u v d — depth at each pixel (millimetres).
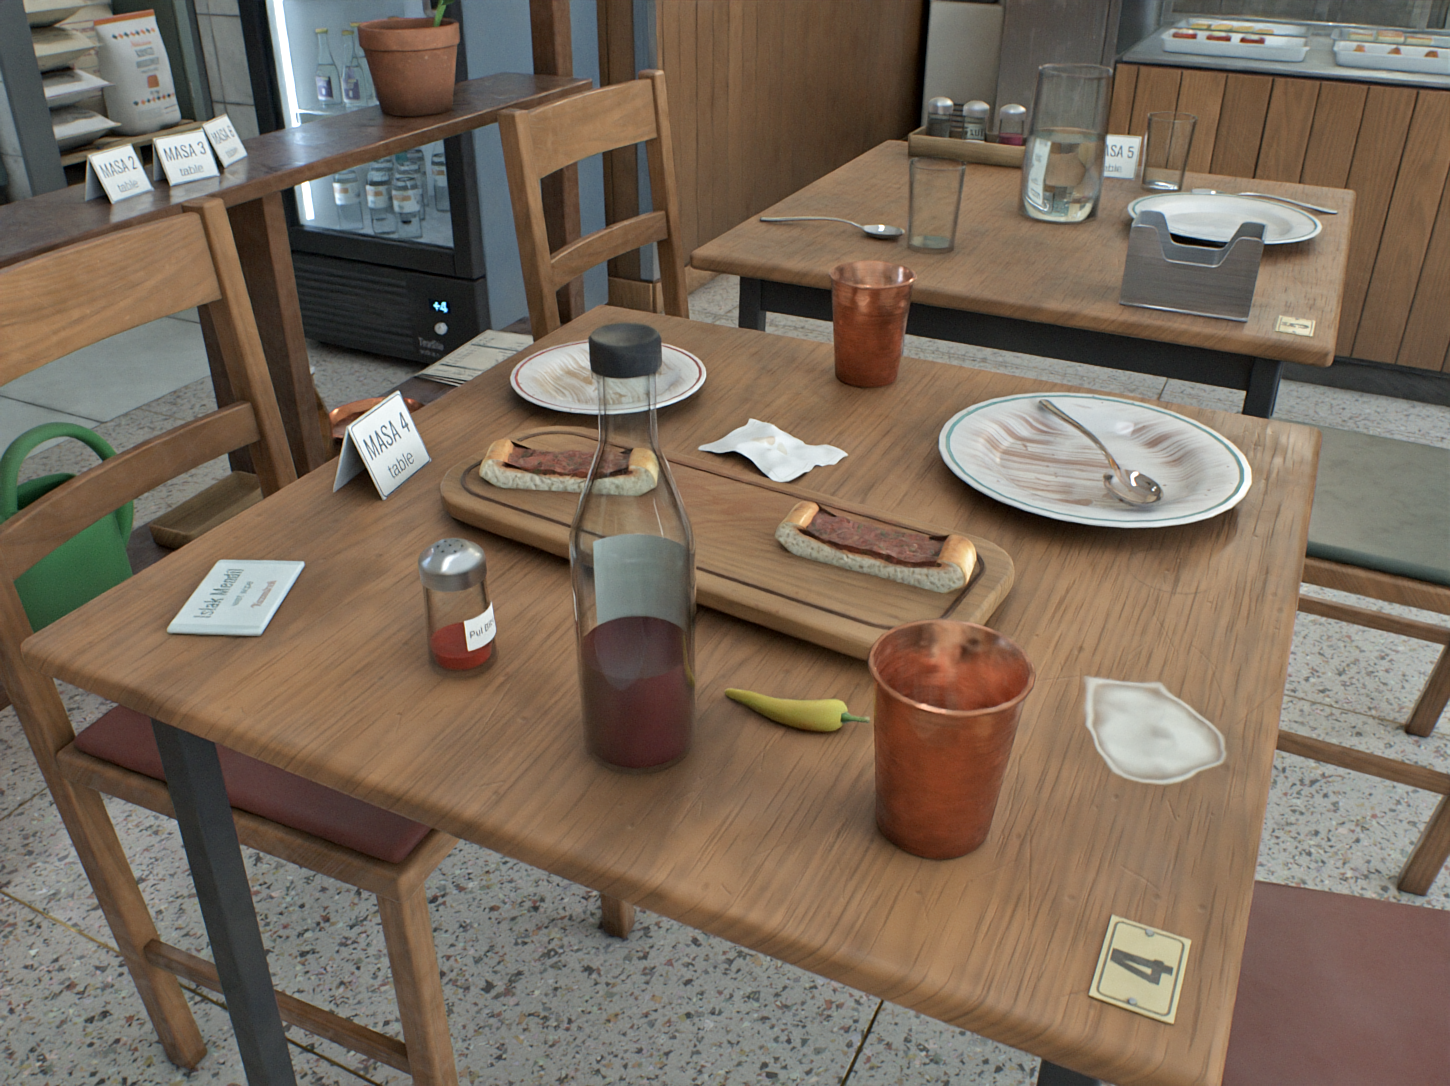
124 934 1255
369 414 906
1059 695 699
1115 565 824
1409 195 2733
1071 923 552
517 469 860
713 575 766
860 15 4409
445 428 1016
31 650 743
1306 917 938
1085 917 555
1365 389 3005
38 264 1111
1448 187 2691
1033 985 522
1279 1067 822
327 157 1688
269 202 1629
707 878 577
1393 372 2959
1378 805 1719
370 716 684
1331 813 1706
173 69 5311
